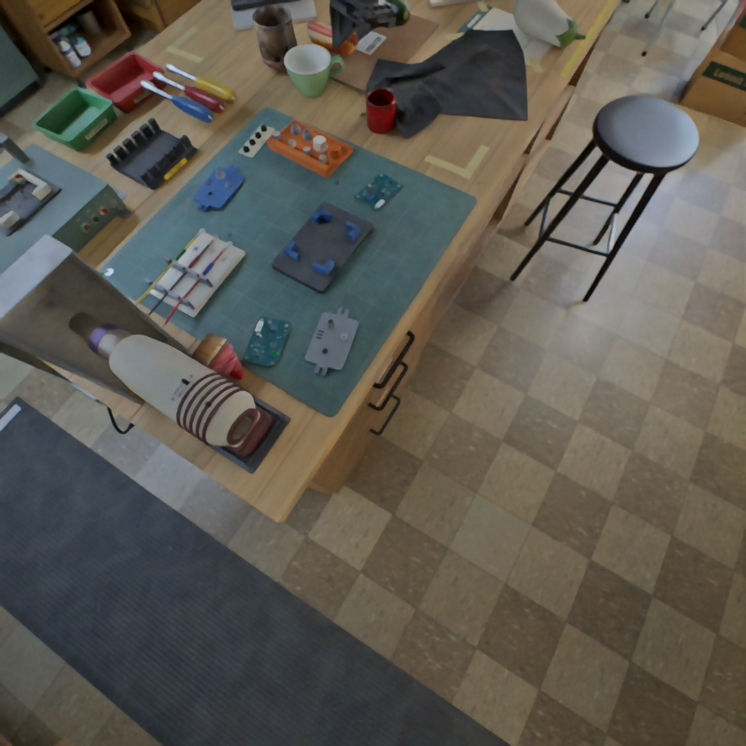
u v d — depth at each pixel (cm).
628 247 176.1
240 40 87.3
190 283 64.0
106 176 73.5
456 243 67.6
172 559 132.2
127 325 52.6
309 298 63.7
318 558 132.6
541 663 121.6
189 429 35.4
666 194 186.7
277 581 130.1
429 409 150.4
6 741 103.1
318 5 91.7
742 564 130.9
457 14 90.2
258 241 67.7
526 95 80.4
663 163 108.6
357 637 124.4
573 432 147.0
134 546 133.6
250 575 130.4
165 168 72.6
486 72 82.9
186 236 68.2
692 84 201.5
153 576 130.4
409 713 117.0
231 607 127.1
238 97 80.8
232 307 63.2
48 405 151.7
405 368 90.1
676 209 183.5
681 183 189.1
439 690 119.3
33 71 205.8
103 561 132.0
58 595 128.5
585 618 125.8
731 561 131.2
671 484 140.1
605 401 151.1
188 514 137.6
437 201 70.6
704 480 140.5
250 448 53.5
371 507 138.2
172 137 75.5
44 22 184.4
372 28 79.9
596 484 140.3
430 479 141.4
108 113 76.4
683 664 121.1
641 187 188.3
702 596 127.7
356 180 72.4
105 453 145.1
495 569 131.0
